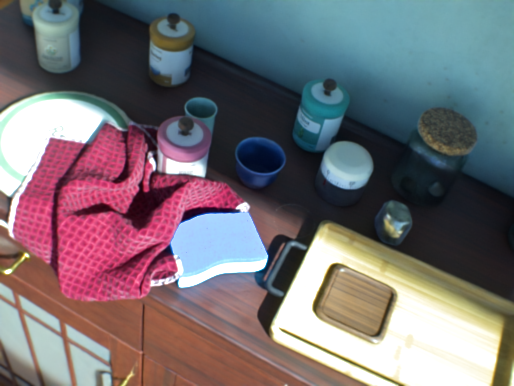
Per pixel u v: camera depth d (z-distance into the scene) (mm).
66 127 735
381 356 635
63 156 702
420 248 745
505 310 696
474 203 810
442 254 745
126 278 625
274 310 656
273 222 731
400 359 637
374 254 718
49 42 791
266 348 626
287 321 643
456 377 634
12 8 908
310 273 687
